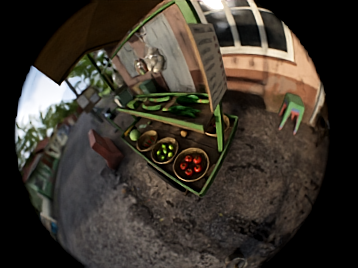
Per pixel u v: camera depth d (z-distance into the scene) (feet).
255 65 3.164
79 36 0.990
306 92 1.639
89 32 1.211
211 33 0.731
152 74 8.334
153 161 3.021
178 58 5.822
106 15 0.913
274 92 3.351
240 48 3.119
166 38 4.818
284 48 1.408
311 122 1.954
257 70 3.275
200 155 2.521
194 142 2.864
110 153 6.065
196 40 0.611
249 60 3.189
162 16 3.365
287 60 1.646
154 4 1.142
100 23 1.115
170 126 3.723
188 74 6.601
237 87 4.859
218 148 2.251
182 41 4.380
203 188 1.863
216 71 0.983
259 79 3.546
